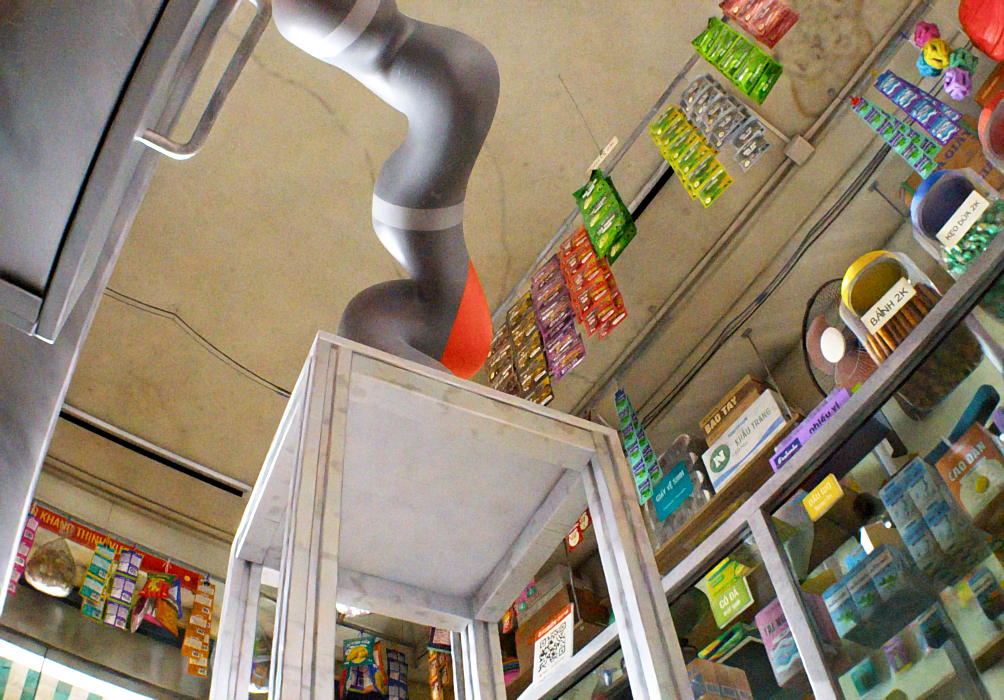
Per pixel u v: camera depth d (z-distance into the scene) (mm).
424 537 1084
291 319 3264
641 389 3528
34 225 493
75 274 511
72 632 3407
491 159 2970
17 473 739
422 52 1064
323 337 894
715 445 3054
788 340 3212
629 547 856
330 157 2897
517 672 3563
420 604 1116
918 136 2426
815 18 2748
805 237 3042
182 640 3664
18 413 698
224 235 3021
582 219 3147
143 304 3064
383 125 2851
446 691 3899
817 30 2775
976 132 2457
